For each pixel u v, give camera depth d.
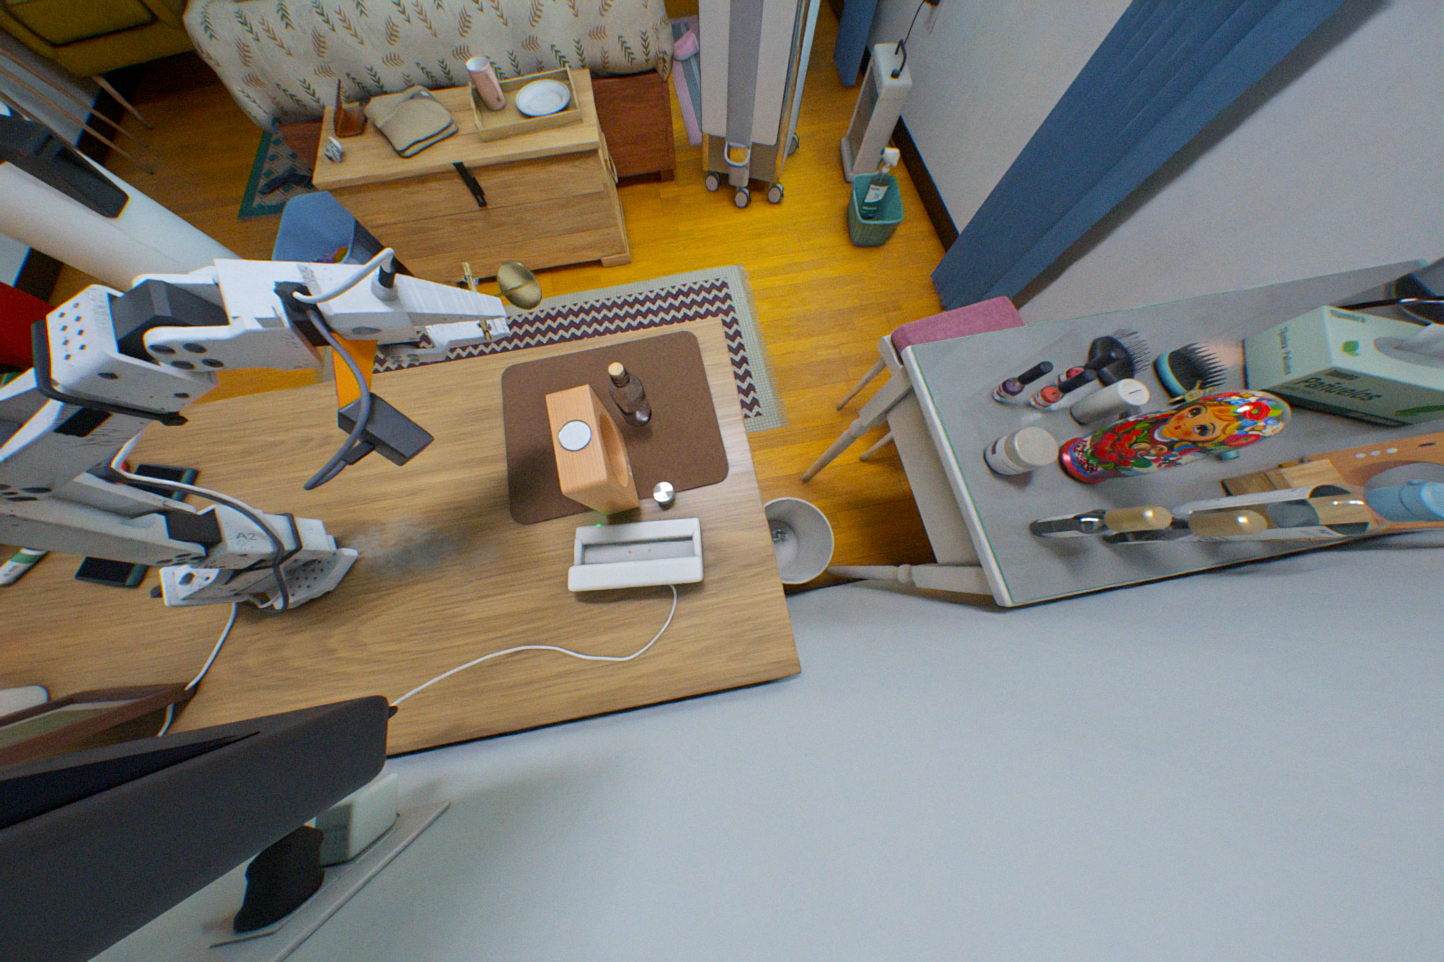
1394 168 0.584
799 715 0.285
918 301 1.444
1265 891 0.111
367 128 1.116
